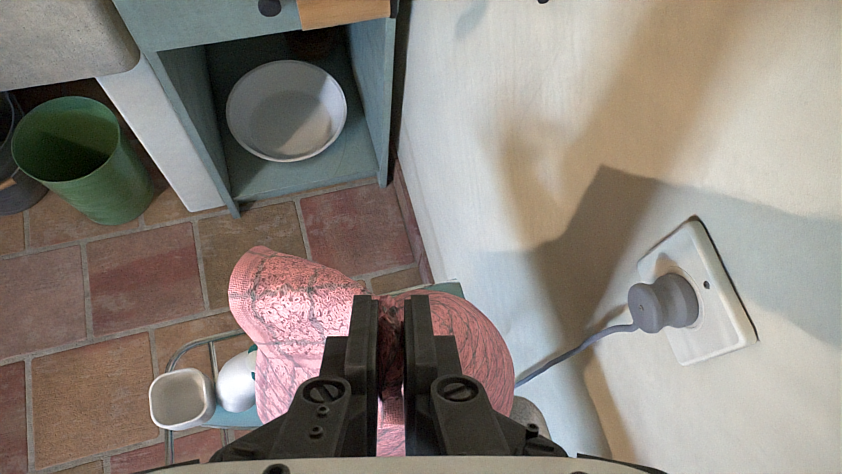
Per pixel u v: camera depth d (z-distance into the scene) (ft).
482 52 2.411
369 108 4.790
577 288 2.009
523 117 2.138
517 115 2.190
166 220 5.035
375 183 5.297
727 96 1.145
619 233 1.652
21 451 4.325
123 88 3.481
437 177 3.713
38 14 2.686
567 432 2.430
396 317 0.550
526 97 2.073
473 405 0.419
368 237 5.100
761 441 1.277
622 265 1.676
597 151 1.670
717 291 1.243
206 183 4.678
